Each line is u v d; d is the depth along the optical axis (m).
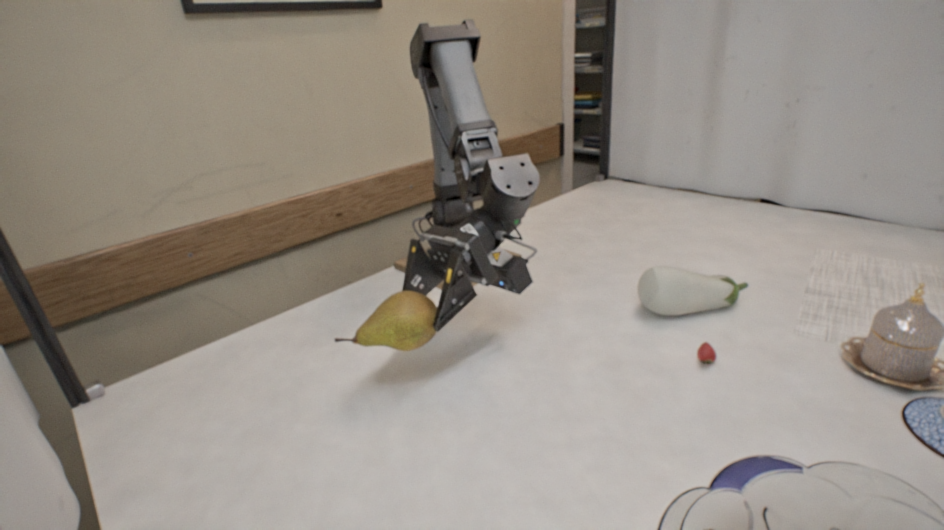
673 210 1.163
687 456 0.501
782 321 0.707
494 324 0.763
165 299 1.040
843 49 0.970
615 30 1.305
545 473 0.496
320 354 0.726
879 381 0.578
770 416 0.542
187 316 1.080
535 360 0.670
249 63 1.034
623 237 1.038
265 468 0.532
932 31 0.864
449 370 0.665
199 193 1.033
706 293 0.713
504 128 1.622
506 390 0.618
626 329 0.721
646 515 0.444
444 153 0.845
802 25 1.010
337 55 1.162
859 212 1.038
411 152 1.385
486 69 1.500
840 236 0.955
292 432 0.580
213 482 0.520
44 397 0.937
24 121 0.818
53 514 0.446
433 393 0.624
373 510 0.473
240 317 1.165
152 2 0.895
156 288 1.003
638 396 0.588
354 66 1.199
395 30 1.251
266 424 0.596
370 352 0.720
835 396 0.562
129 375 1.030
